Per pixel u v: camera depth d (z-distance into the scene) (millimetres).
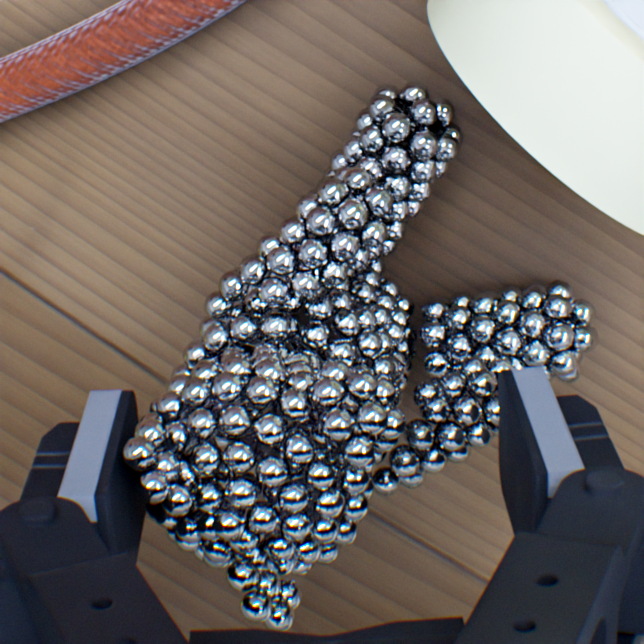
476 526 263
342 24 236
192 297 259
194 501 187
